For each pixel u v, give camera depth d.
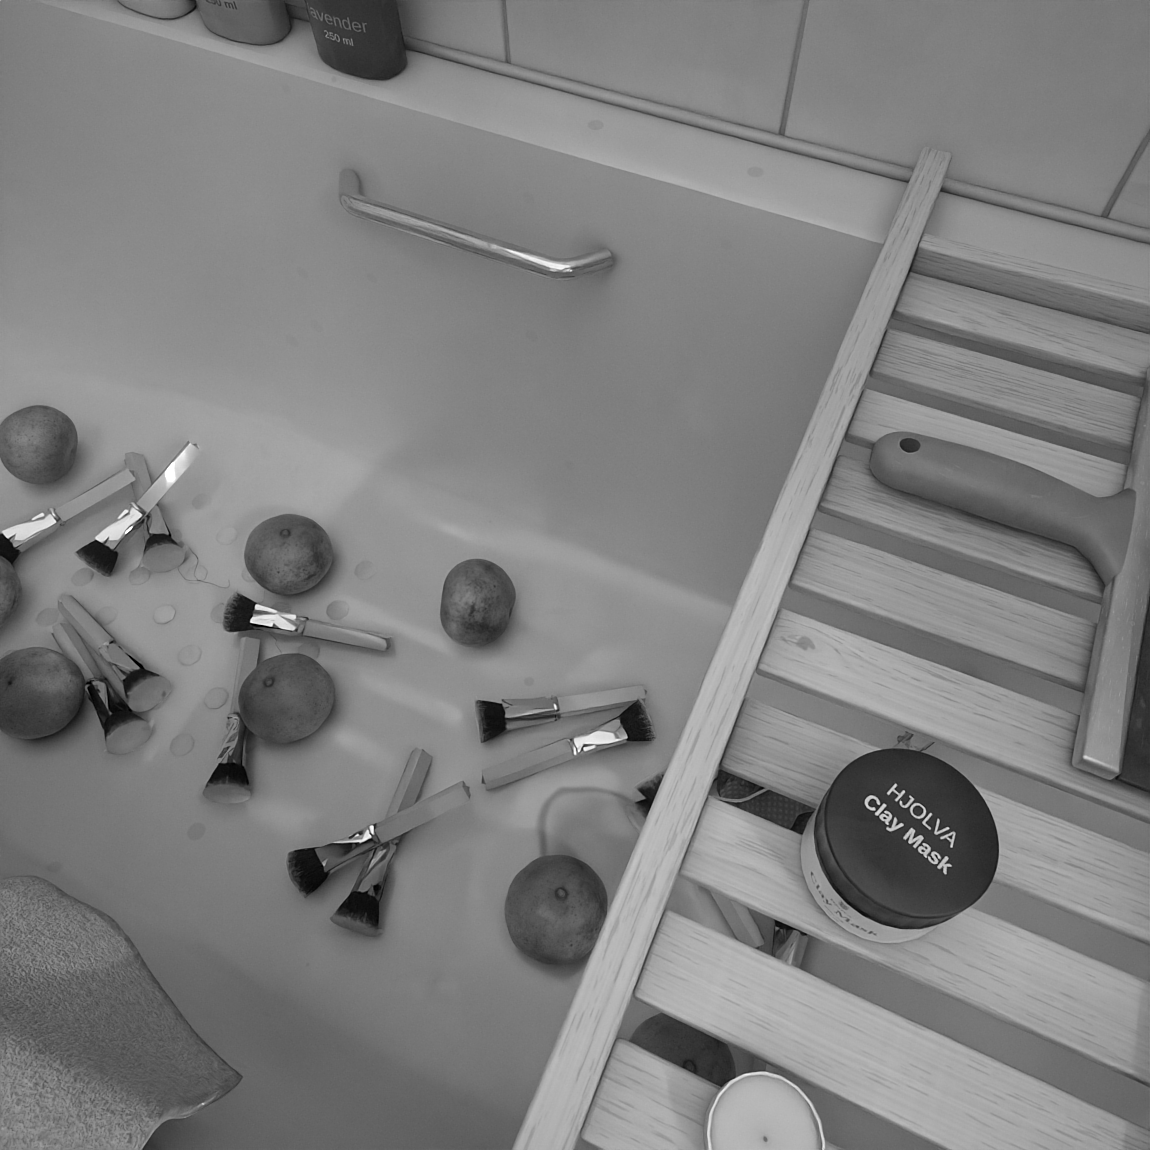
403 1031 0.708
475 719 0.847
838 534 0.782
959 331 0.517
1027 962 0.347
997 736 0.392
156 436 1.020
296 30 0.700
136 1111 0.336
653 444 0.805
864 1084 0.327
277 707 0.792
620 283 0.689
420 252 0.757
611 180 0.627
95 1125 0.329
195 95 0.736
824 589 0.430
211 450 1.009
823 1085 0.328
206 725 0.848
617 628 0.889
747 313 0.659
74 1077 0.343
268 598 0.916
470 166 0.669
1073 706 0.765
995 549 0.439
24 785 0.819
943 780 0.331
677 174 0.609
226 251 0.867
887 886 0.313
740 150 0.617
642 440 0.807
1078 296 0.511
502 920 0.756
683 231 0.631
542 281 0.722
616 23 0.606
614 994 0.327
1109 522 0.426
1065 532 0.428
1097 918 0.355
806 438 0.453
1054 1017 0.337
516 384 0.826
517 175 0.657
